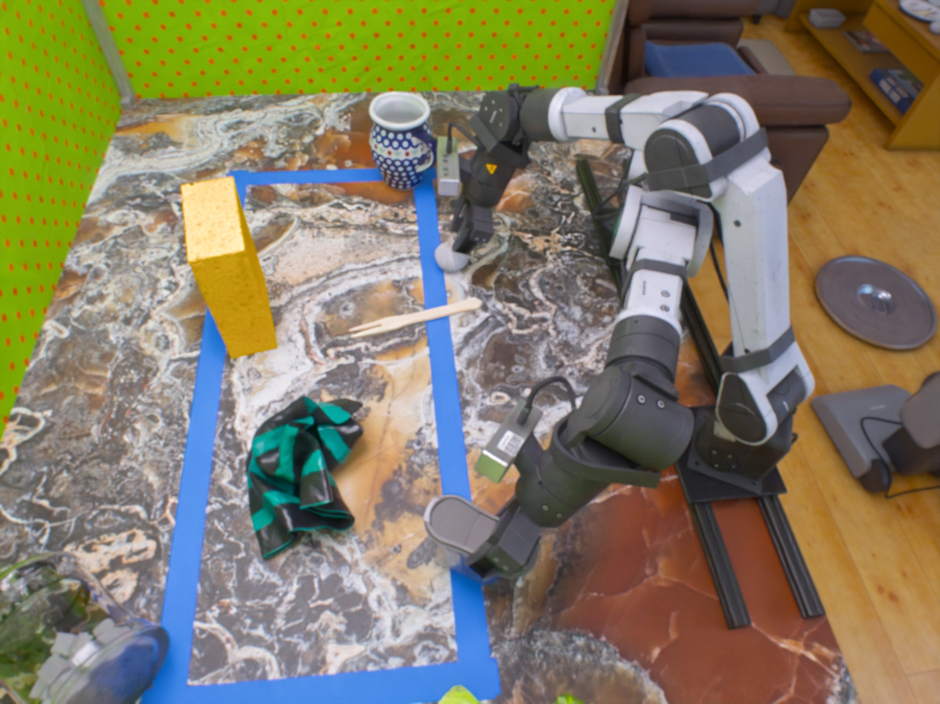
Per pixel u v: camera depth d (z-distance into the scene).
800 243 2.319
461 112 1.191
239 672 0.605
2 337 0.750
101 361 0.811
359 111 1.175
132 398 0.781
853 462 1.729
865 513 1.680
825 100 1.807
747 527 0.725
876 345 2.042
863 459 1.691
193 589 0.649
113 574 0.653
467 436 0.777
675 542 0.710
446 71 1.198
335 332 0.861
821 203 2.470
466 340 0.865
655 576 0.686
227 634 0.625
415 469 0.746
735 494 0.721
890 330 2.058
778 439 0.669
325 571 0.669
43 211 0.858
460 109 1.197
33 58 0.846
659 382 0.466
